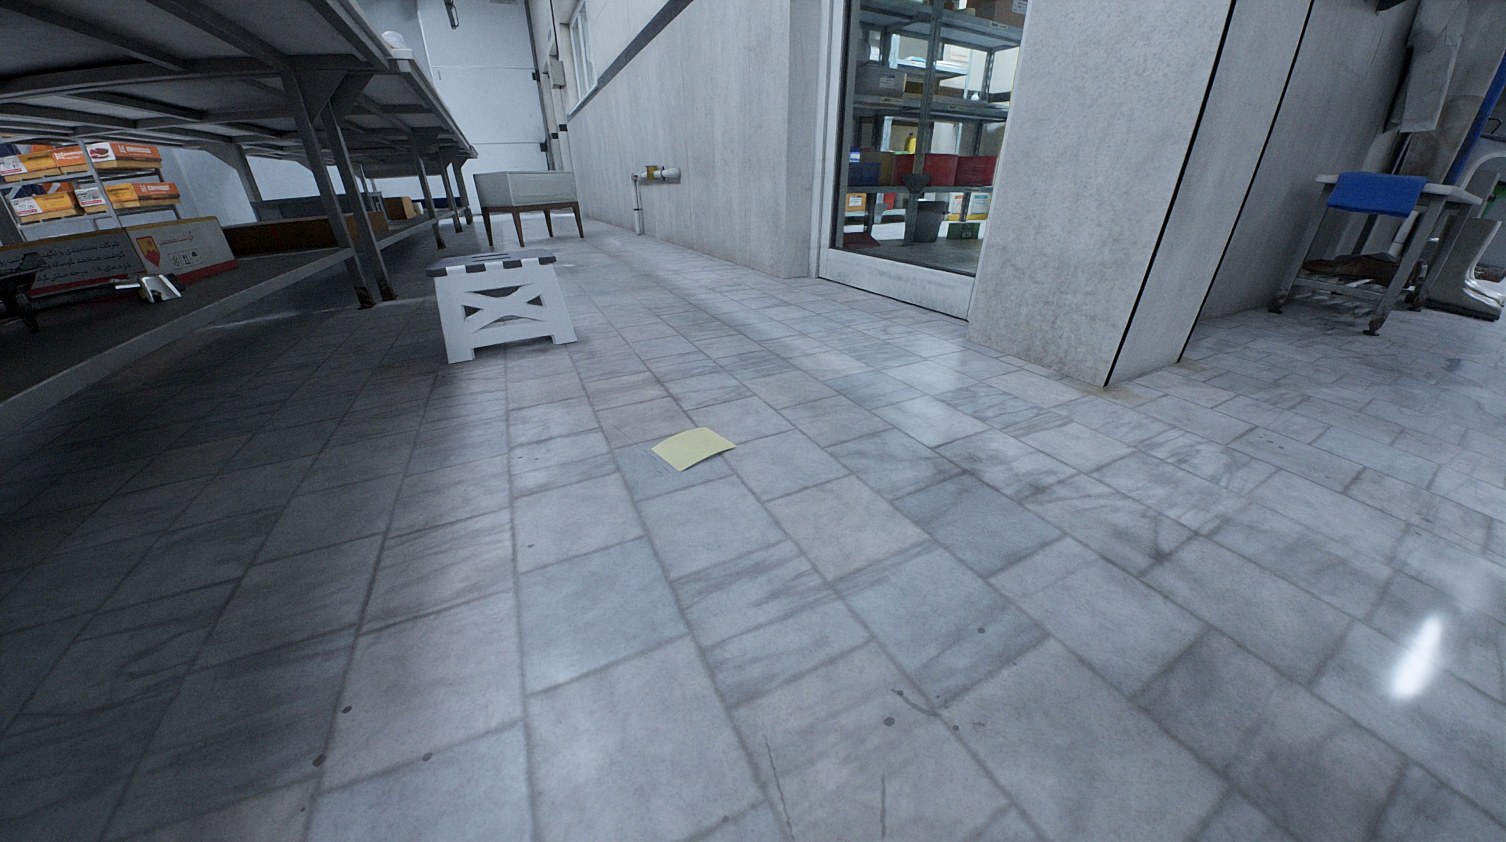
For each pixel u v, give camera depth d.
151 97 1.516
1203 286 0.907
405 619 0.432
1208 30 0.609
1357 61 1.131
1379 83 1.267
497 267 1.057
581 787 0.308
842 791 0.303
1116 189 0.782
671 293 1.700
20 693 0.341
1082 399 0.844
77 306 0.869
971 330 1.140
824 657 0.395
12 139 2.478
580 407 0.847
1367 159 1.473
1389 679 0.339
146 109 1.532
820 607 0.442
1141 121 0.721
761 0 1.584
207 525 0.556
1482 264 2.455
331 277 2.365
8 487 0.633
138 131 1.833
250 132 2.340
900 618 0.428
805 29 1.509
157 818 0.274
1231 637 0.391
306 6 0.915
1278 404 0.817
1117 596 0.440
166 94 1.514
